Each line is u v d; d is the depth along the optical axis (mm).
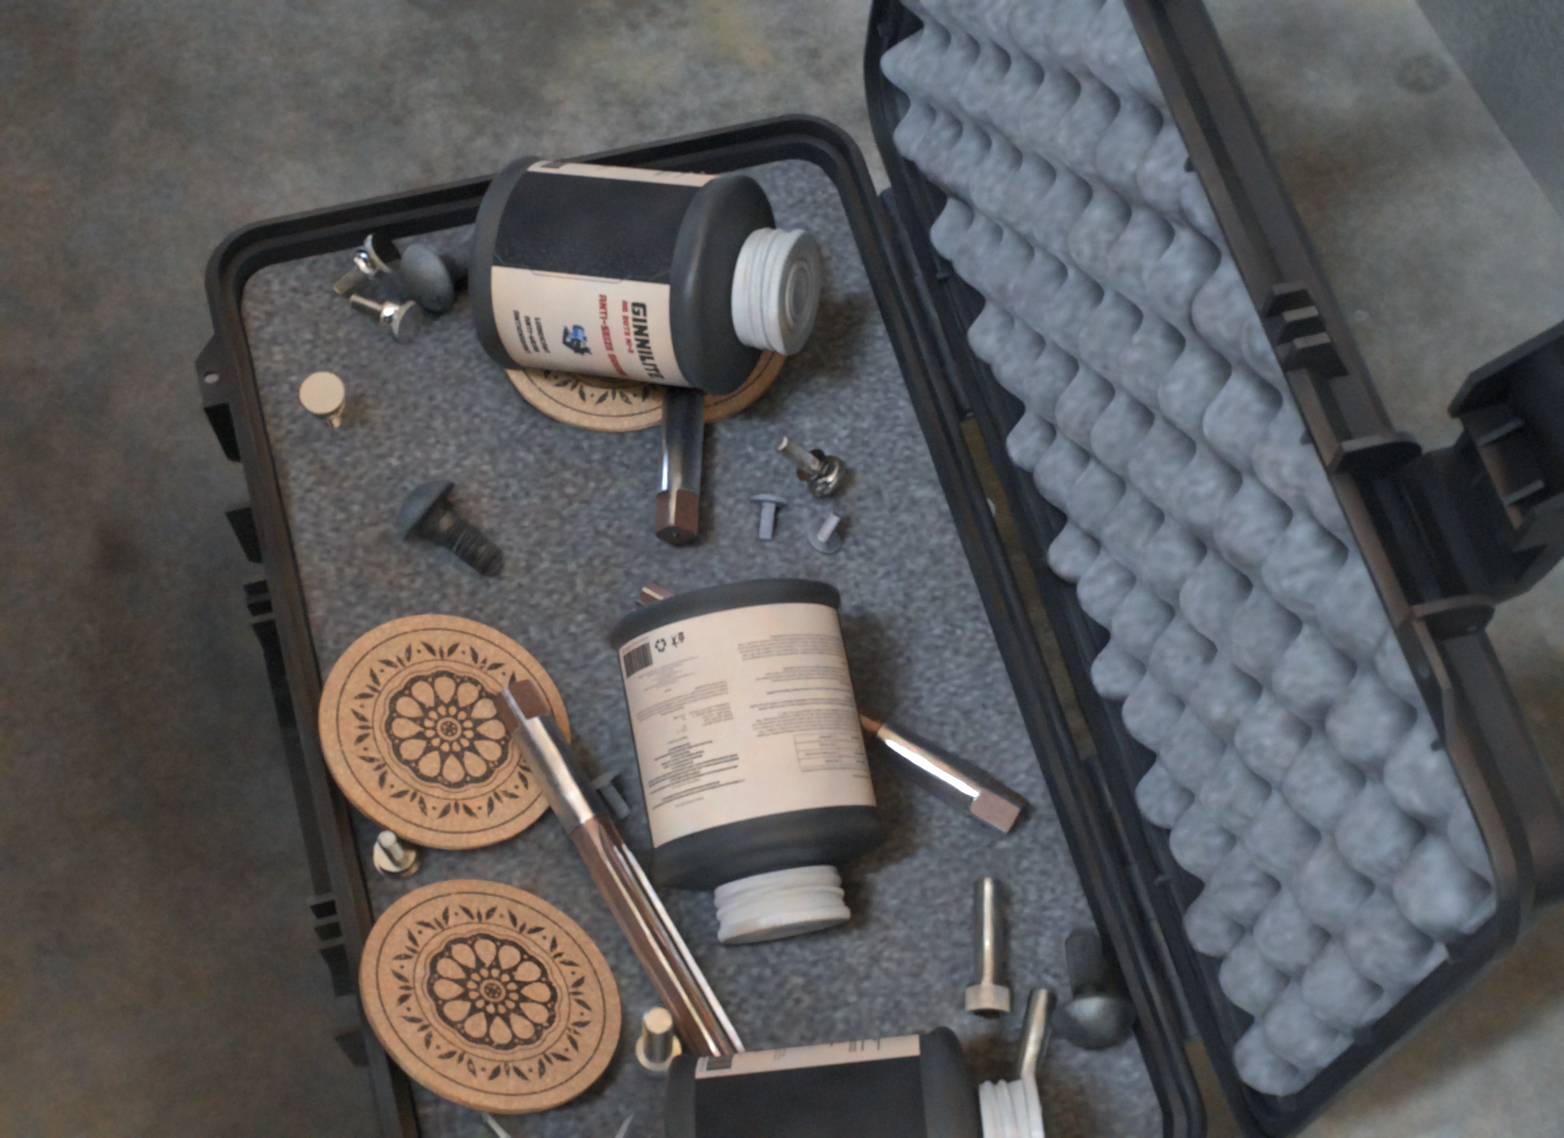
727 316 935
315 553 981
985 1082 824
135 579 1114
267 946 1040
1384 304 1209
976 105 915
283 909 1047
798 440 1013
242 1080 1014
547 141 1231
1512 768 630
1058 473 928
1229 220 689
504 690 928
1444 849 672
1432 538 649
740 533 993
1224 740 845
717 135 1055
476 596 975
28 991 1027
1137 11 721
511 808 922
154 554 1120
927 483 1007
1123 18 766
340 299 1034
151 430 1148
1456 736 620
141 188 1208
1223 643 804
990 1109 806
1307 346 657
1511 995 1053
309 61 1247
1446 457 651
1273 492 711
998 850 937
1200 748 850
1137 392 808
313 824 1008
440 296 1015
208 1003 1028
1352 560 684
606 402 1008
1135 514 861
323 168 1218
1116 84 775
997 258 941
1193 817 867
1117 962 910
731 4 1274
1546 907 634
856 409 1021
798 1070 807
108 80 1236
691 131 1238
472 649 949
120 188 1208
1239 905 831
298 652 938
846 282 1049
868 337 1037
